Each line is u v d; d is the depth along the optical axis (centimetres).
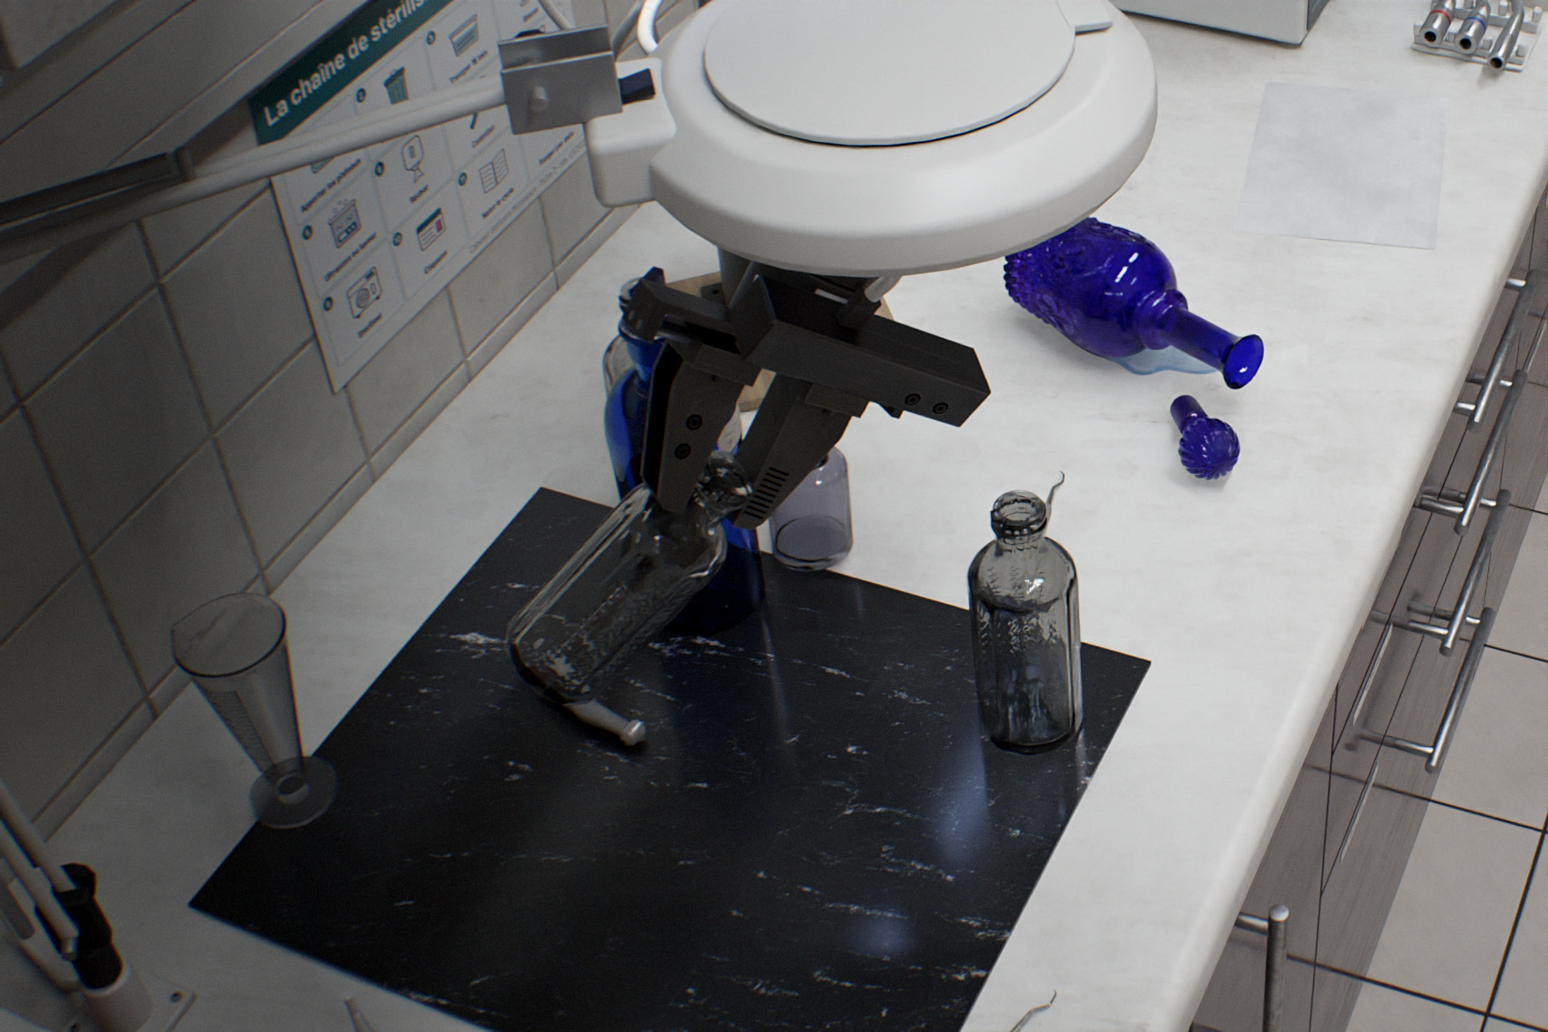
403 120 75.3
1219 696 119.5
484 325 139.1
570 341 142.2
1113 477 133.4
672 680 118.6
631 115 77.7
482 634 120.7
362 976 102.2
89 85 93.9
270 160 74.4
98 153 95.5
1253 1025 143.0
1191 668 121.1
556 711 116.4
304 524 125.0
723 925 105.8
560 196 144.4
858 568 126.4
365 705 116.1
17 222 91.5
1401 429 137.7
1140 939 106.6
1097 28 82.4
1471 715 238.8
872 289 90.6
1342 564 128.0
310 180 118.2
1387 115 166.8
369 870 107.3
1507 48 170.7
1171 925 107.3
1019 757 115.2
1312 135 164.2
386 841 108.8
